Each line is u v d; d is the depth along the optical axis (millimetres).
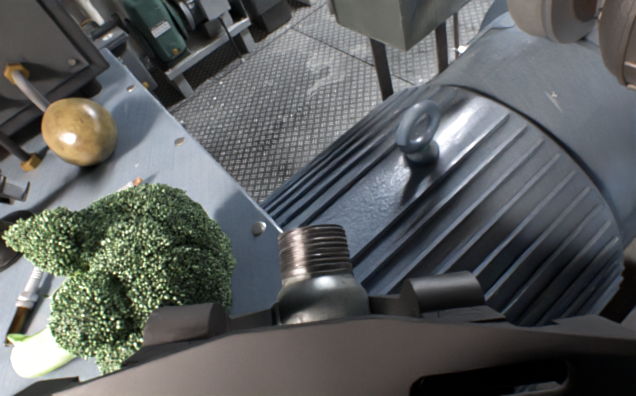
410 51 1791
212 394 79
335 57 1923
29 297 352
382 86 988
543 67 651
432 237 527
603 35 472
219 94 2020
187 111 2013
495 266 520
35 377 315
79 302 202
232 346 79
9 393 313
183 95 2090
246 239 336
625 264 1001
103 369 216
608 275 597
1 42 452
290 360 79
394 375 78
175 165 419
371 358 78
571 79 630
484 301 117
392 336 78
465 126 597
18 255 402
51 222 210
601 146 596
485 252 522
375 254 525
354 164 624
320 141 1619
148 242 224
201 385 79
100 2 2233
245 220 349
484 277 516
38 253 206
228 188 377
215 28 2020
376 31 817
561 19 538
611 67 499
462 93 641
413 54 1773
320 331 79
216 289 248
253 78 2016
